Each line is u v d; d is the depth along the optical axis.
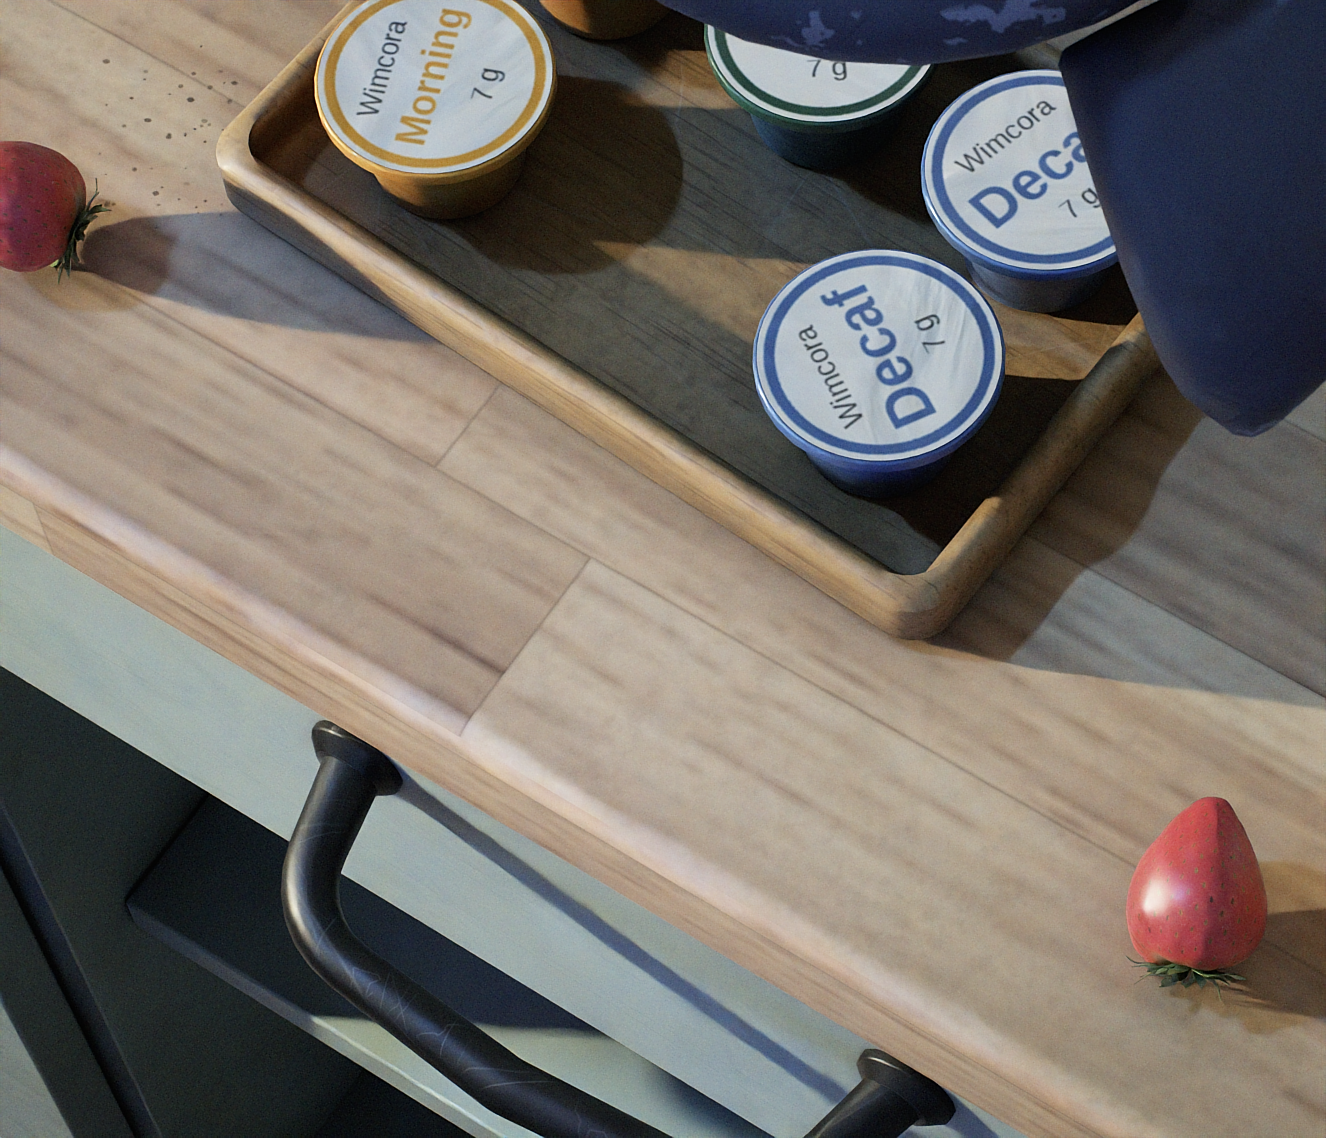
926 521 0.665
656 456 0.662
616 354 0.682
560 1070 1.149
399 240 0.694
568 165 0.702
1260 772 0.646
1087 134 0.242
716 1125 1.140
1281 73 0.235
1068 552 0.667
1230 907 0.610
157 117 0.714
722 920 0.644
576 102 0.709
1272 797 0.644
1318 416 0.680
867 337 0.652
